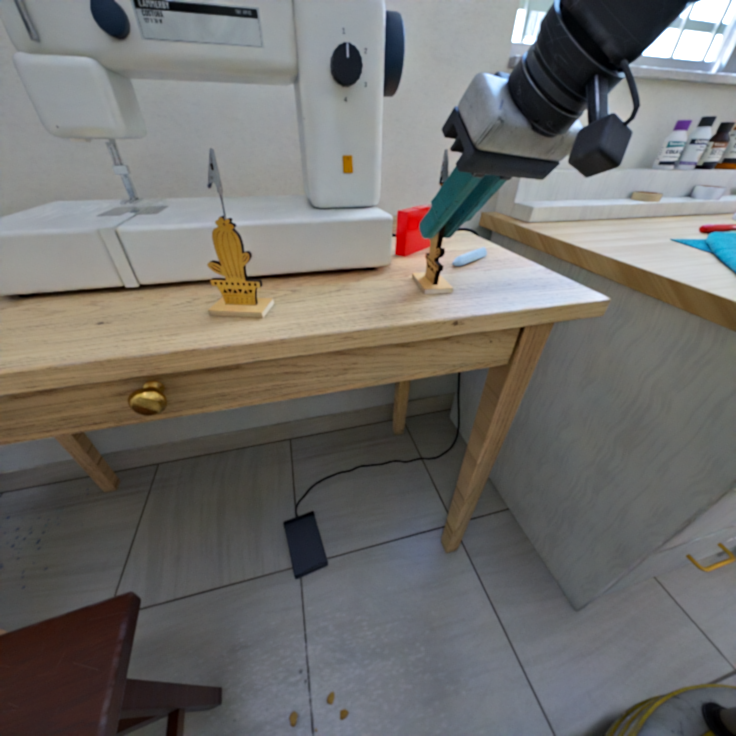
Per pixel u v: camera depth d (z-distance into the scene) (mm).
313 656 682
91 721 293
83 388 321
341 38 346
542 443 782
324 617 739
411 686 646
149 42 317
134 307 353
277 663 672
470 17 628
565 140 264
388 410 1225
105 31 297
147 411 320
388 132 705
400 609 753
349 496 990
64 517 924
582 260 583
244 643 698
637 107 184
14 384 264
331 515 940
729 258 496
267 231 389
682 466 489
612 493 614
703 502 469
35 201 620
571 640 709
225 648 691
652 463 533
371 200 451
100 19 292
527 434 832
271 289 400
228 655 682
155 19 309
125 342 293
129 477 1035
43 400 318
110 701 306
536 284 425
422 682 651
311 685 646
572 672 666
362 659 679
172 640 701
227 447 1120
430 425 1241
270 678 653
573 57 198
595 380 615
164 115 597
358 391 1139
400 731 596
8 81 525
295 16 332
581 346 635
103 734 289
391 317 341
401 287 410
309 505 965
